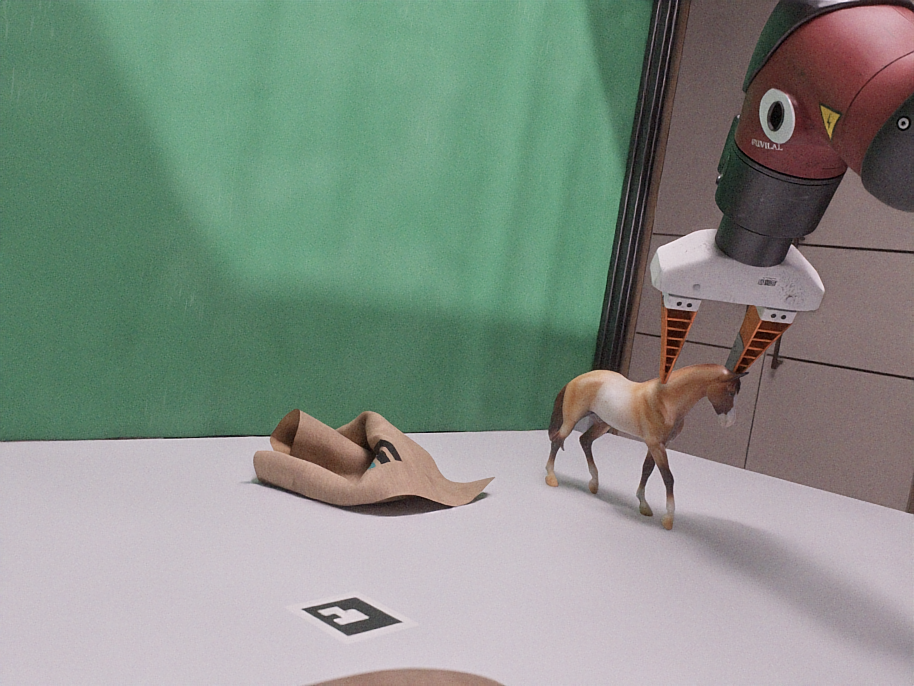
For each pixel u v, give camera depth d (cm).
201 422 85.9
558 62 116.4
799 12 54.8
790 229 63.2
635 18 127.0
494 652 44.7
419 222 102.7
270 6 84.3
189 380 84.1
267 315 89.7
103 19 73.0
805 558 74.2
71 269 74.4
